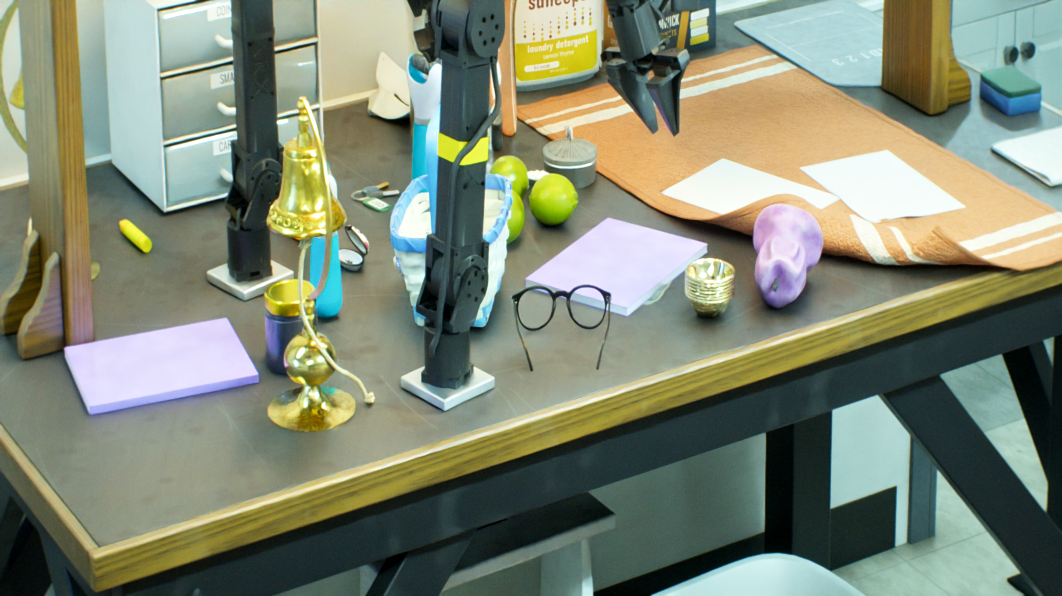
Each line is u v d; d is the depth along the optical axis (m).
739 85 4.610
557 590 4.521
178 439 3.576
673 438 3.812
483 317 3.823
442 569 3.711
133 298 3.941
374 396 3.673
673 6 3.774
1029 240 4.062
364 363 3.756
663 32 4.705
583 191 4.248
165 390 3.669
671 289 3.944
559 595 4.517
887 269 3.993
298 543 3.536
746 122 4.467
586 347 3.789
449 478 3.566
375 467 3.505
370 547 3.595
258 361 3.765
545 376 3.716
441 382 3.657
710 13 4.756
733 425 3.862
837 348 3.854
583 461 3.741
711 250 4.057
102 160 4.379
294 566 3.541
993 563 5.421
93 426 3.610
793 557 4.816
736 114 4.499
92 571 3.332
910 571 5.399
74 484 3.477
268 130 3.912
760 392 3.873
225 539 3.414
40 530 3.671
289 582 3.543
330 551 3.564
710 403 3.831
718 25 4.868
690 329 3.833
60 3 3.660
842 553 5.407
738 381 3.776
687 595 4.742
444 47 3.590
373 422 3.610
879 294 3.922
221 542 3.412
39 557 4.335
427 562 3.695
